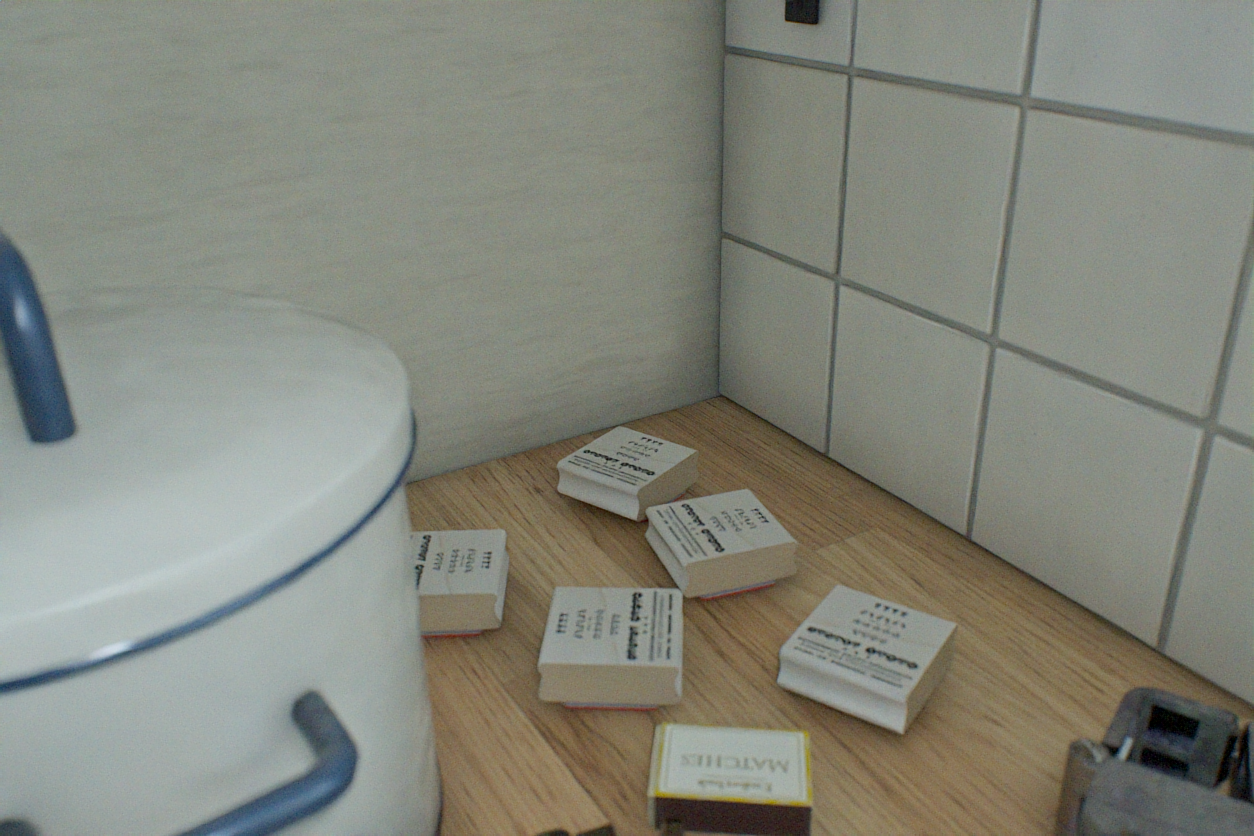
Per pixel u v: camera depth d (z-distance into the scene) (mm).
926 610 488
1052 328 462
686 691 442
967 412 515
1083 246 440
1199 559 428
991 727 420
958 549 532
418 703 341
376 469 283
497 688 446
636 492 541
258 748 270
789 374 625
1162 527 439
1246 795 357
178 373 297
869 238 544
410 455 309
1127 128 412
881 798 389
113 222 484
